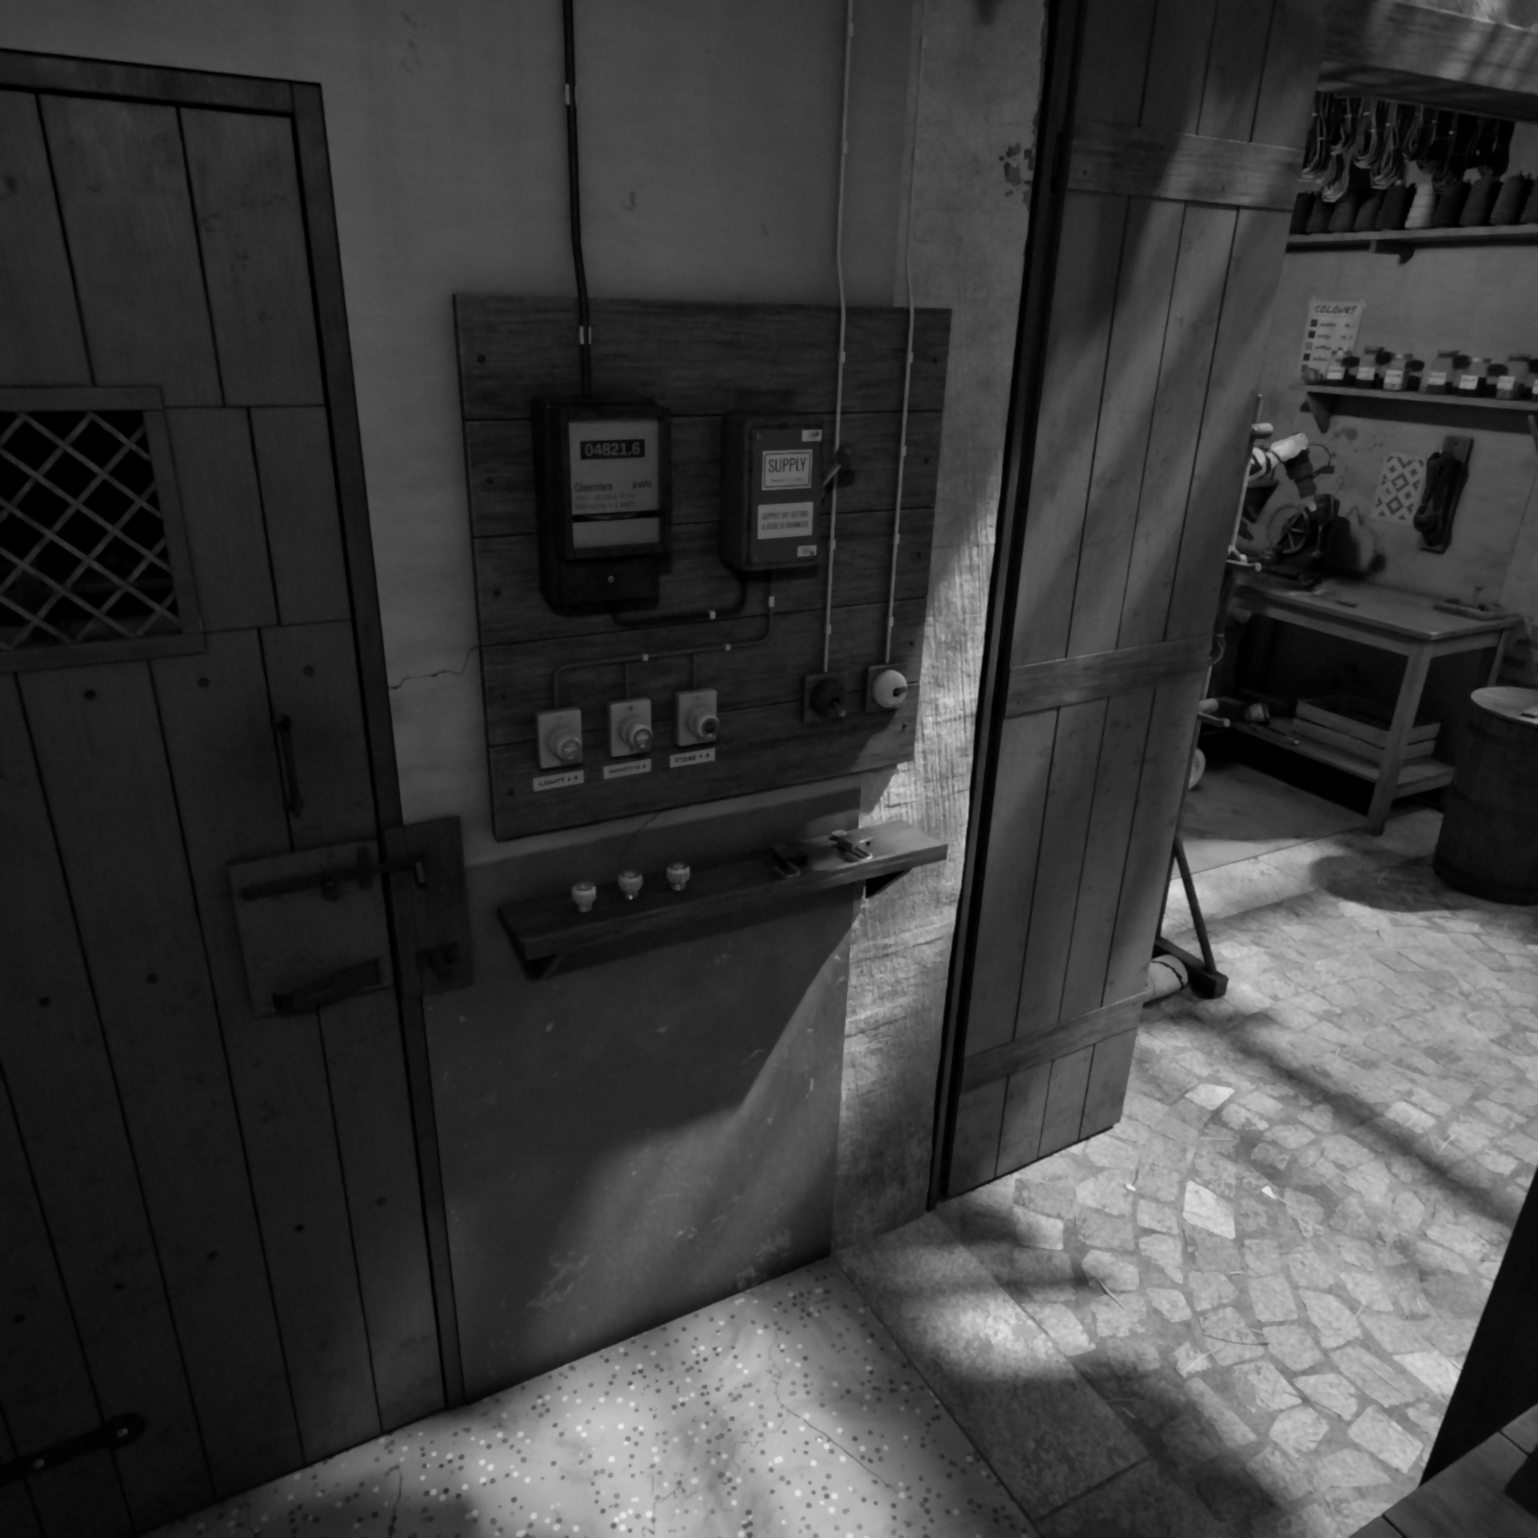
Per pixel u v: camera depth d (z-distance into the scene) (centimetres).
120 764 134.5
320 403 130.7
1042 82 160.3
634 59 133.1
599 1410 197.7
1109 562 200.6
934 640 187.1
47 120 110.5
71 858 135.6
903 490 170.1
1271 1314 220.6
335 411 131.6
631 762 164.5
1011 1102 243.9
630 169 137.3
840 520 166.7
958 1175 243.6
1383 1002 322.9
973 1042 229.8
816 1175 220.2
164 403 123.5
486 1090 175.8
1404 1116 276.8
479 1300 190.5
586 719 158.6
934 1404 200.5
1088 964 240.5
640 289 143.0
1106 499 194.8
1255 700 510.6
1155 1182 253.3
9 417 222.7
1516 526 414.2
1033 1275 227.9
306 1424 183.0
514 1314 195.5
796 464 150.6
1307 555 475.2
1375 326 448.1
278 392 128.3
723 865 178.6
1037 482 185.6
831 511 164.9
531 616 149.3
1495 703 372.6
